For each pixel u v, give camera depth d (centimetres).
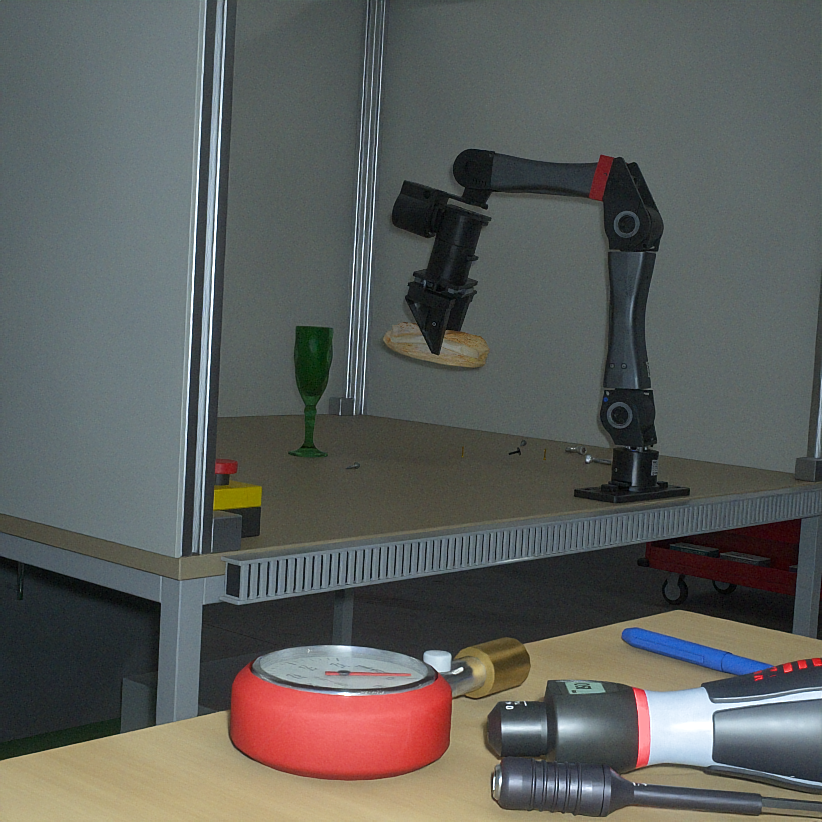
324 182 309.4
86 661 300.3
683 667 62.8
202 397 146.0
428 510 185.8
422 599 510.8
